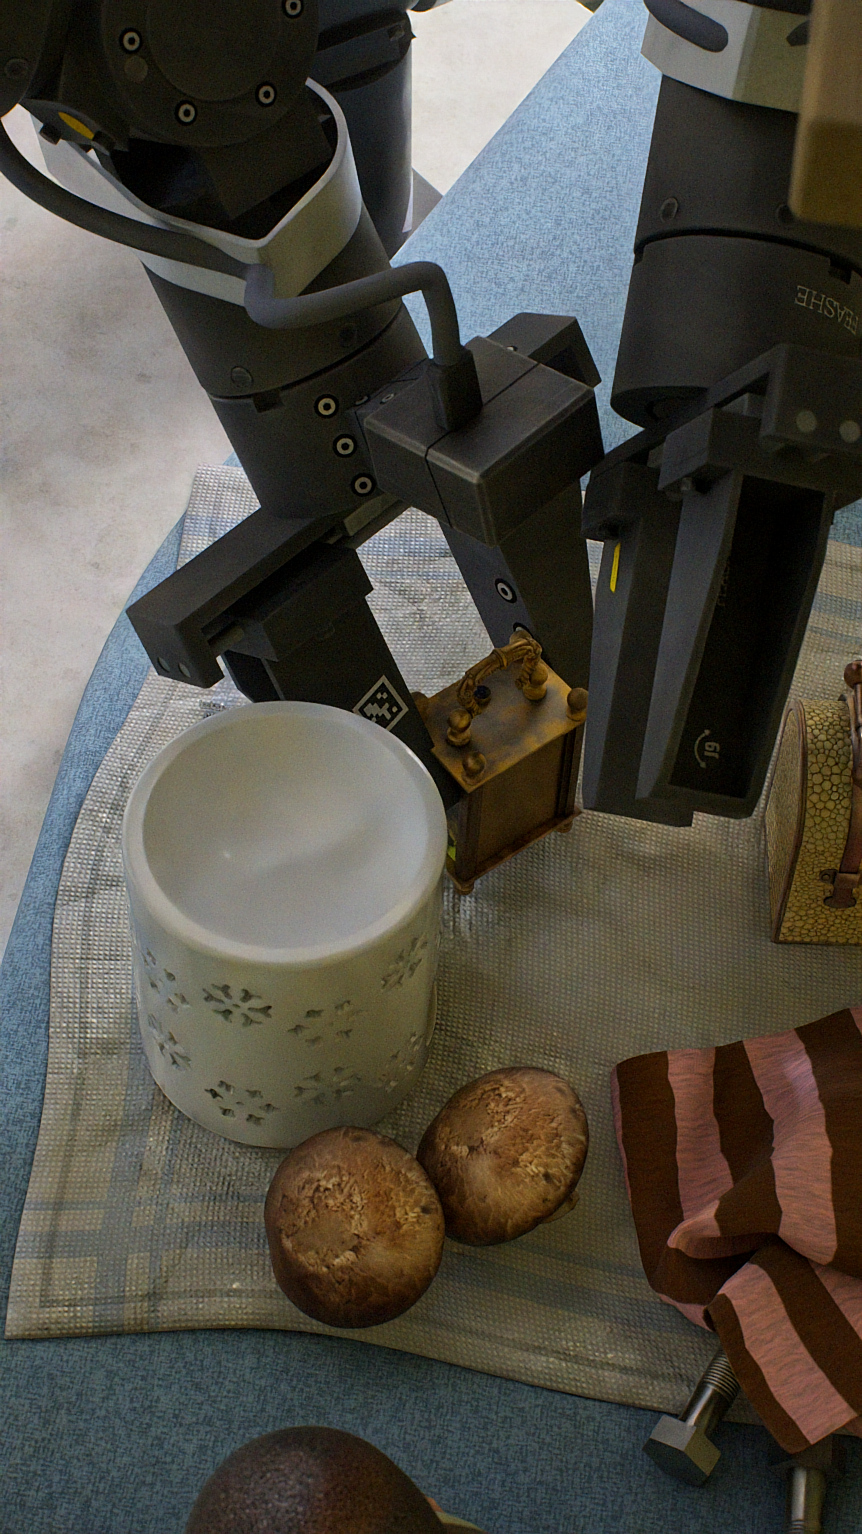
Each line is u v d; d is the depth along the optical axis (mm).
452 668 844
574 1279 724
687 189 650
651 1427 702
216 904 686
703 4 650
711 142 648
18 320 1006
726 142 646
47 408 980
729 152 645
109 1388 704
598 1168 744
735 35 636
